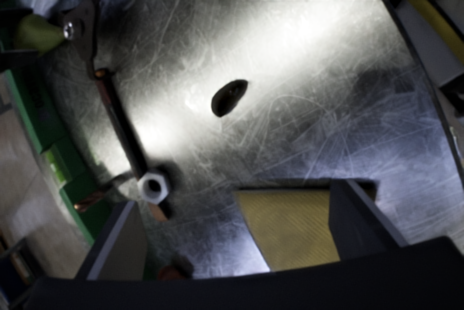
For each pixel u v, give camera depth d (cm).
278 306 5.3
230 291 5.7
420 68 20.6
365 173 25.3
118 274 9.2
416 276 5.3
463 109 68.5
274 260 30.9
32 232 297.7
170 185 35.9
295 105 26.1
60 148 41.2
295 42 24.2
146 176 34.2
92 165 42.4
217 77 28.4
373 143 24.2
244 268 35.6
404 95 21.7
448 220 23.0
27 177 248.5
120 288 5.8
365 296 5.2
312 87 24.9
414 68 20.6
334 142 25.7
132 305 5.4
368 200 10.5
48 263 306.7
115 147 38.4
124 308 5.3
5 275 325.9
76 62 36.8
